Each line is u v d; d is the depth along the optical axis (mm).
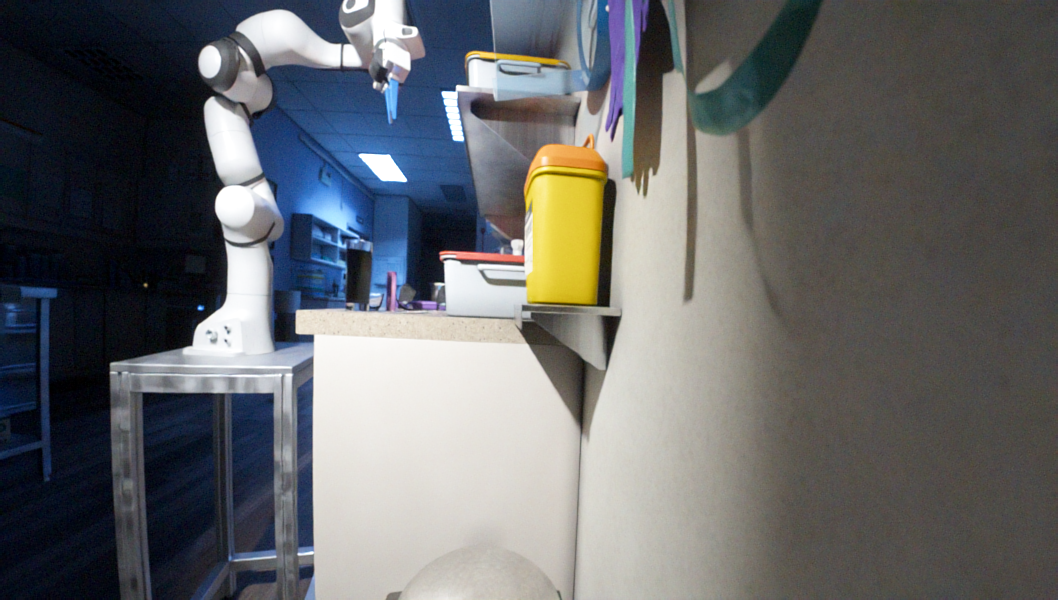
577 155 480
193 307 3617
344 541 629
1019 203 92
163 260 4176
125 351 3436
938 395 115
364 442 634
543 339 660
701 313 285
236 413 2667
